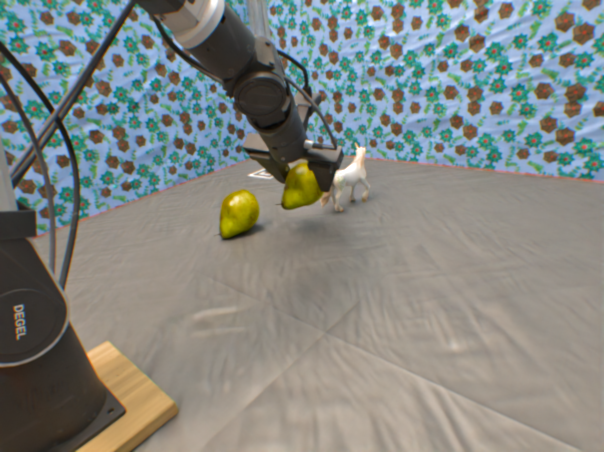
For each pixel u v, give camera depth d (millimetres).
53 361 270
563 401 292
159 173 922
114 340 426
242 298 474
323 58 963
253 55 374
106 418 305
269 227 665
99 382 320
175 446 296
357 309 429
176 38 341
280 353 378
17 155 694
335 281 486
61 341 276
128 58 808
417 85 833
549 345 346
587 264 455
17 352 238
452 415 294
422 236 570
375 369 346
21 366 254
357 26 869
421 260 508
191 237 663
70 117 748
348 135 1009
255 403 326
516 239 530
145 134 874
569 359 329
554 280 434
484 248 518
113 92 800
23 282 235
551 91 675
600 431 266
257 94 392
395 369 343
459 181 768
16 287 232
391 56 845
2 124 666
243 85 380
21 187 710
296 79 1047
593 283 420
